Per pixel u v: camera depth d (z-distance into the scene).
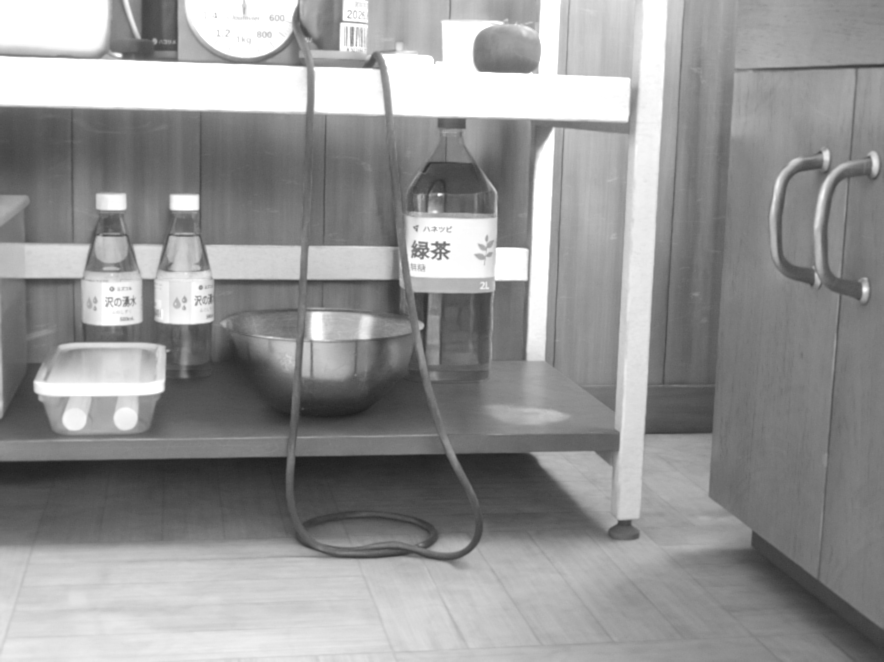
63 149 1.793
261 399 1.599
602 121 1.417
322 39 1.399
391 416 1.533
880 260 1.117
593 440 1.486
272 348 1.458
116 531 1.483
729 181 1.422
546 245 1.870
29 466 1.726
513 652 1.190
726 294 1.430
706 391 1.999
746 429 1.380
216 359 1.873
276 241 1.862
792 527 1.277
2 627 1.210
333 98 1.363
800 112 1.260
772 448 1.320
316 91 1.359
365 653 1.178
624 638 1.228
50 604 1.268
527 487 1.700
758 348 1.351
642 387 1.483
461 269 1.691
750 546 1.497
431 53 1.858
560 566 1.414
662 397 1.989
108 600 1.282
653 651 1.201
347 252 1.828
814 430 1.233
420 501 1.628
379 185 1.874
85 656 1.154
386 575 1.372
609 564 1.425
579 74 1.899
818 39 1.224
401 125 1.867
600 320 1.961
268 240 1.859
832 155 1.198
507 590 1.340
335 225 1.872
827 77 1.207
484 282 1.703
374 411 1.555
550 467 1.797
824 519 1.214
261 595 1.307
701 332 1.991
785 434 1.292
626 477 1.497
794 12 1.271
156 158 1.816
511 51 1.508
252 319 1.609
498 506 1.617
